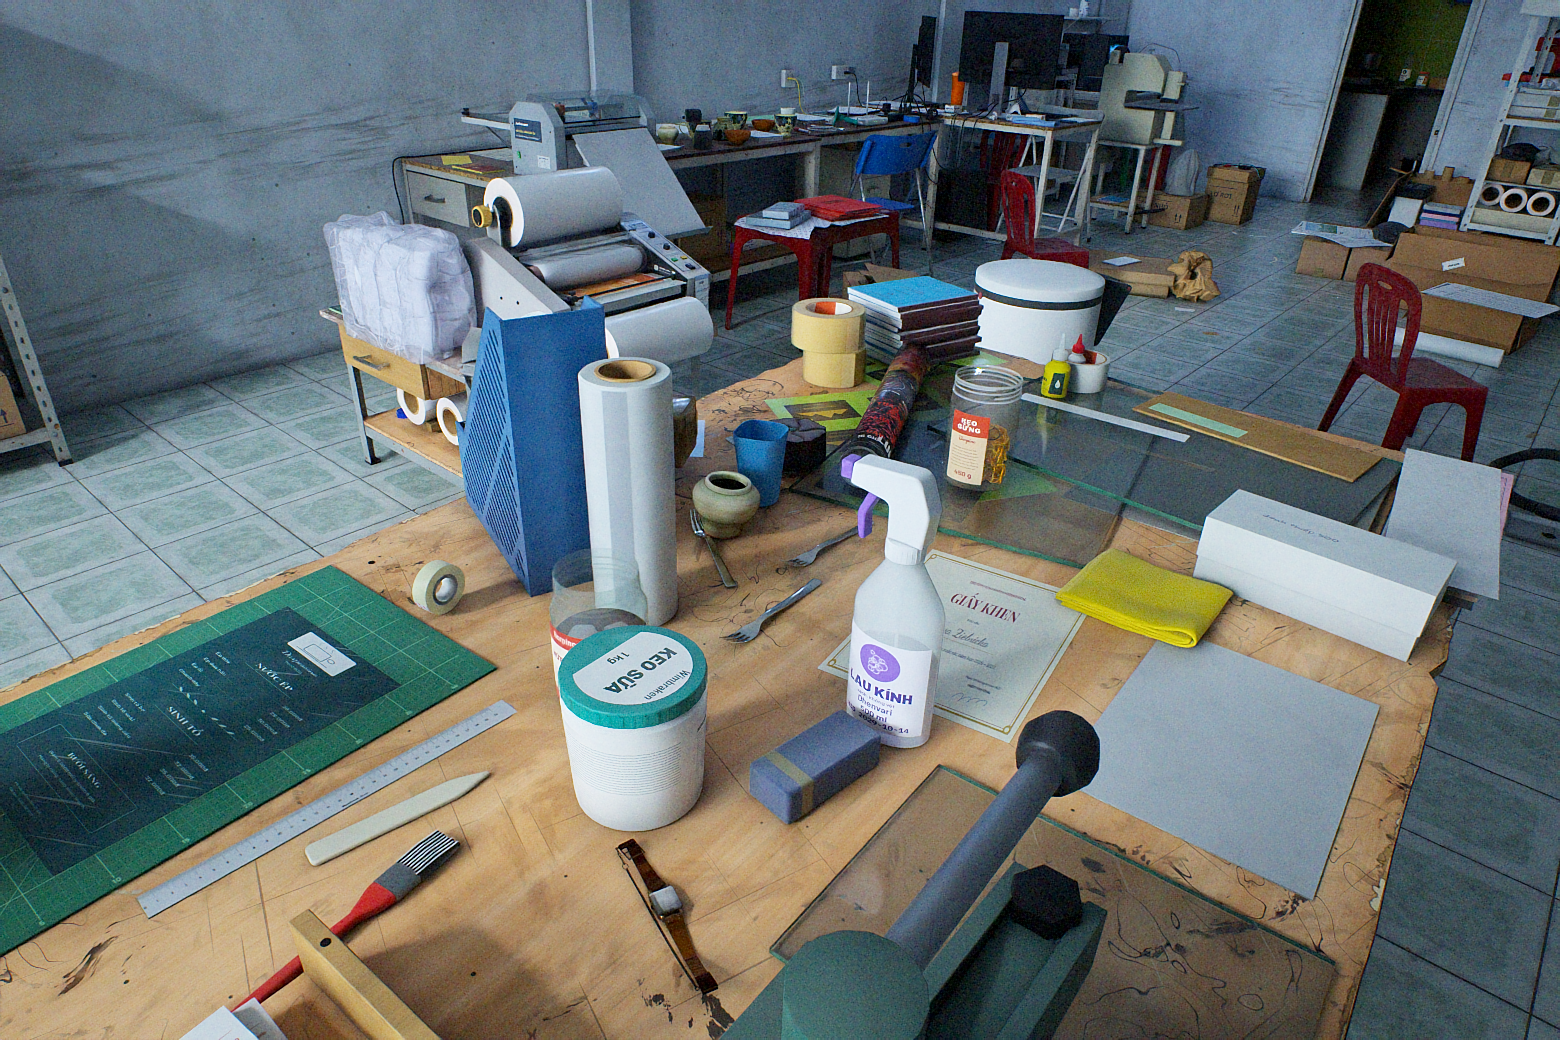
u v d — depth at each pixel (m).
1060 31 5.170
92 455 3.060
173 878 0.713
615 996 0.642
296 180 3.649
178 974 0.644
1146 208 6.576
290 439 3.206
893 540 0.791
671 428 0.935
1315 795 0.821
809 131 4.758
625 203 3.396
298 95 3.551
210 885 0.710
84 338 3.296
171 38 3.191
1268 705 0.927
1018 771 0.346
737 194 5.449
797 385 1.656
